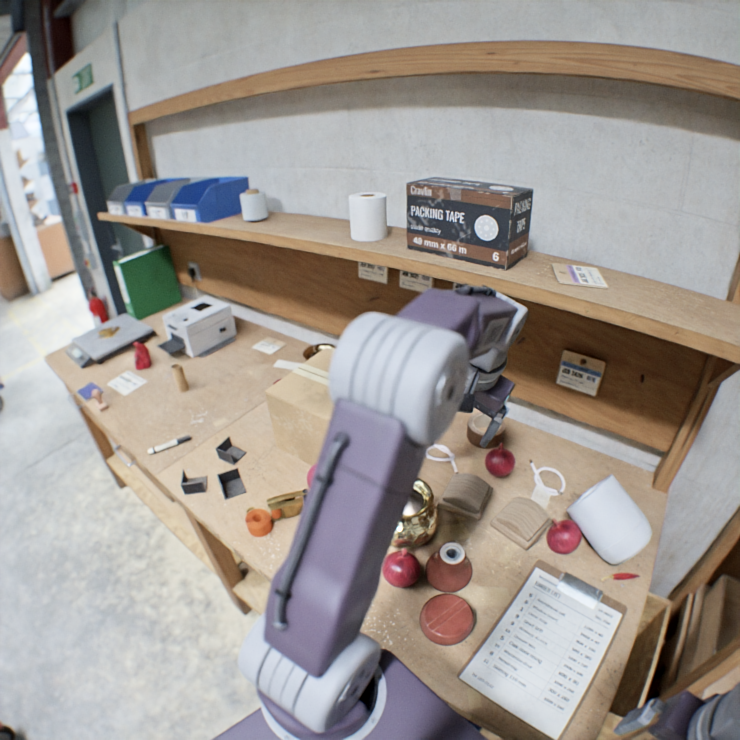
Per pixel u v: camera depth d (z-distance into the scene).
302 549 0.313
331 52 1.058
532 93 0.816
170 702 1.281
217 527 0.970
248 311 1.922
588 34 0.673
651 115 0.683
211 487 1.080
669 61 0.550
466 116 0.938
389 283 1.280
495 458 1.030
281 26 1.102
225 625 1.579
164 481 1.099
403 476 0.319
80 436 2.637
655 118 0.681
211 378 1.526
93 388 1.487
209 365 1.603
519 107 0.850
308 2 1.007
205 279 1.944
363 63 0.935
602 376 0.980
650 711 0.319
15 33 1.905
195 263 1.932
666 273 0.815
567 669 0.631
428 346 0.294
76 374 1.602
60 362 1.699
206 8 1.225
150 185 1.652
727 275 0.724
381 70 0.918
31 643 1.400
